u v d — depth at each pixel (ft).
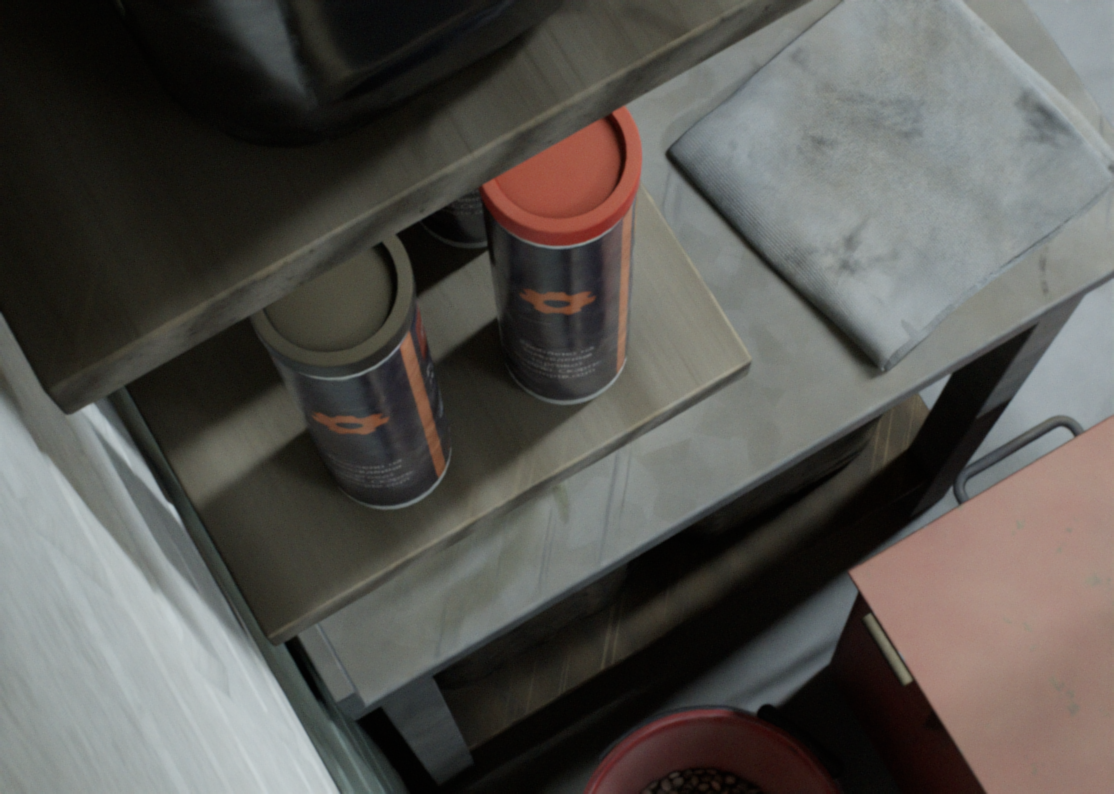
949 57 5.004
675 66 2.080
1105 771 5.917
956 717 5.954
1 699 1.115
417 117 2.020
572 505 4.816
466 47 1.948
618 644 7.058
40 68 2.035
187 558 3.104
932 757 6.422
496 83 2.026
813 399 4.860
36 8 2.048
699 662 7.570
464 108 2.021
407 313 2.597
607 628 7.069
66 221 2.003
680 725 6.886
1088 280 4.911
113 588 2.003
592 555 4.792
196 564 3.218
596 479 4.828
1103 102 7.989
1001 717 5.952
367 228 2.024
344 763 4.105
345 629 4.764
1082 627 6.002
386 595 4.779
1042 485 6.088
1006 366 5.858
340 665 4.520
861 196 4.940
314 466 3.363
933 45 5.011
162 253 1.995
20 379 2.201
